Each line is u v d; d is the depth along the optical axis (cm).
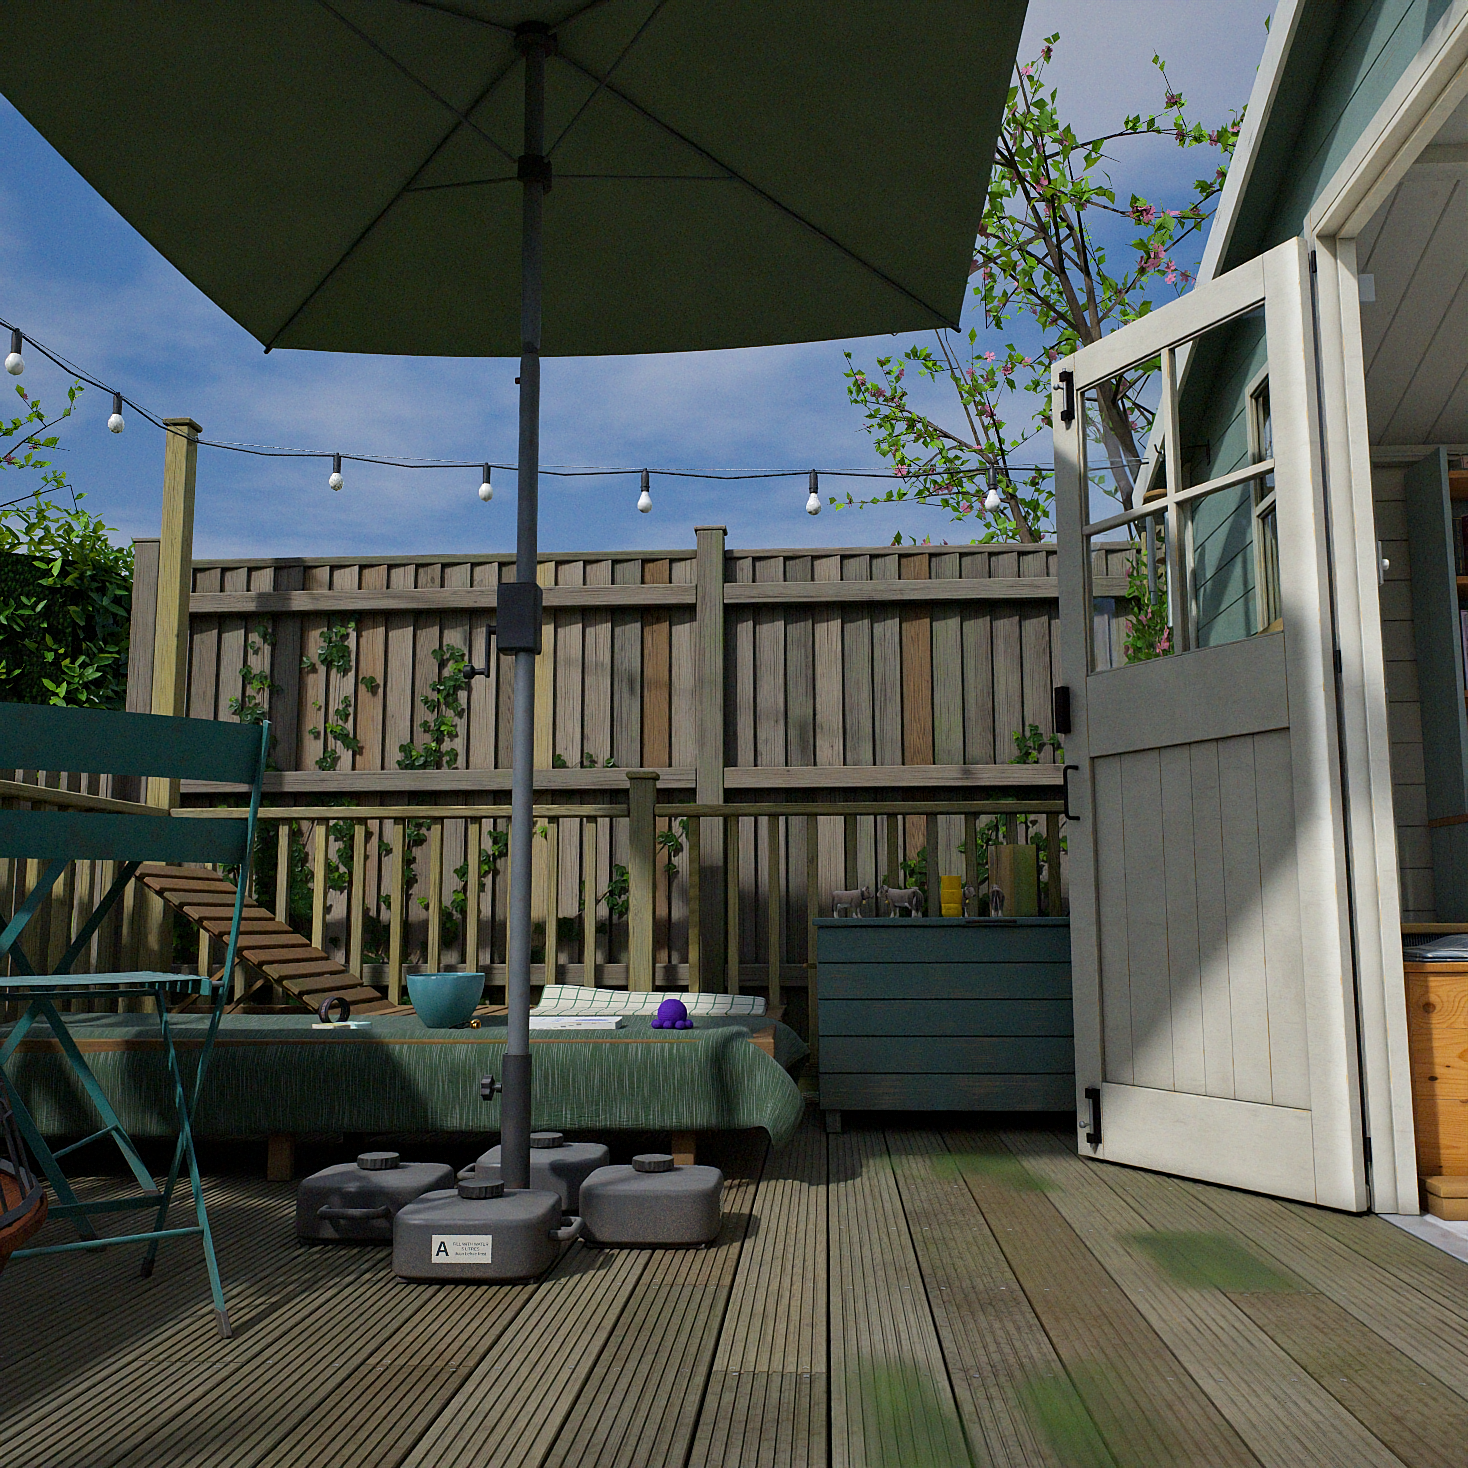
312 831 465.1
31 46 238.7
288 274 331.8
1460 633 353.5
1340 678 268.5
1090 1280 210.9
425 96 282.3
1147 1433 147.2
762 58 261.0
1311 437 272.9
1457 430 369.7
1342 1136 256.3
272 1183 290.8
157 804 432.3
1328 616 269.0
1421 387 355.9
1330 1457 141.1
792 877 453.5
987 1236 239.7
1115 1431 147.8
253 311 342.8
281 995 424.1
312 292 344.6
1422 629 363.5
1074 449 332.6
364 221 320.4
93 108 256.3
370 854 462.8
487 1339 181.2
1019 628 459.7
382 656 471.2
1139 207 560.5
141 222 291.0
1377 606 267.6
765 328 350.2
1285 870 272.7
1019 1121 379.0
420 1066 289.1
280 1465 139.3
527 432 260.4
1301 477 273.4
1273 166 298.5
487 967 450.3
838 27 246.3
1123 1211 259.9
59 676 484.9
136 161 273.2
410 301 344.4
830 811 418.1
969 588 456.4
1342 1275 212.5
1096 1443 144.6
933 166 280.5
